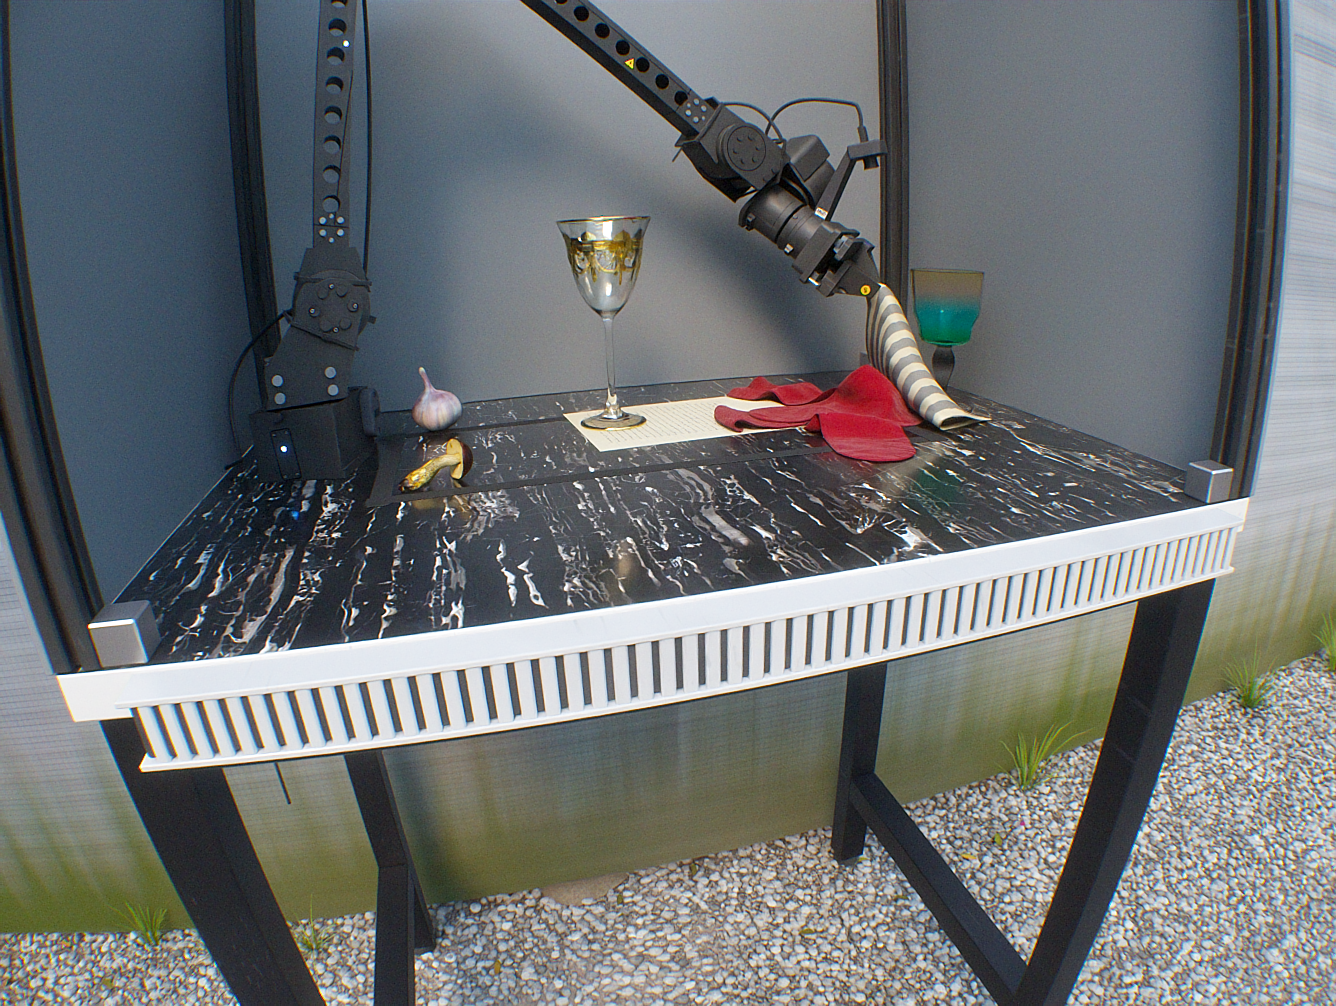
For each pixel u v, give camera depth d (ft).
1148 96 1.842
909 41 2.930
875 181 3.226
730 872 4.409
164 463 1.781
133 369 1.616
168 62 1.779
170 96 1.818
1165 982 3.219
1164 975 3.264
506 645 1.267
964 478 1.975
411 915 3.346
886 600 1.398
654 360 3.252
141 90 1.608
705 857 4.540
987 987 2.857
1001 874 4.176
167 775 1.280
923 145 3.009
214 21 2.160
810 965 3.698
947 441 2.320
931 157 2.973
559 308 3.076
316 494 2.046
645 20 2.760
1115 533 1.606
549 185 2.900
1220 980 3.137
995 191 2.627
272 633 1.291
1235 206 1.654
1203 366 1.869
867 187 3.227
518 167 2.845
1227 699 5.506
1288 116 1.414
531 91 2.754
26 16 1.014
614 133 2.892
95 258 1.410
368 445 2.397
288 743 1.186
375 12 2.493
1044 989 2.474
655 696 1.345
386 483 2.108
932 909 3.310
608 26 2.224
